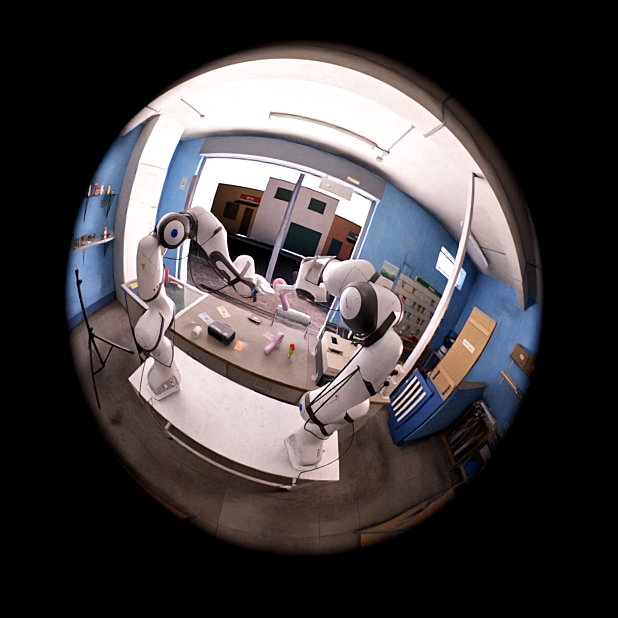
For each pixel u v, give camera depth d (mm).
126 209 812
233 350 848
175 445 598
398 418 1444
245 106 793
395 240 1989
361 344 351
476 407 875
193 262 3887
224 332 852
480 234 1024
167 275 1024
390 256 2073
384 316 326
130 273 1259
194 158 1568
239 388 697
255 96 639
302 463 418
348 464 1013
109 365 577
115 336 879
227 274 561
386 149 1037
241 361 804
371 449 1202
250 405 637
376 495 620
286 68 224
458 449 754
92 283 620
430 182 1082
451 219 1404
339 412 360
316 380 874
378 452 1160
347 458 1083
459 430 998
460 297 2196
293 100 709
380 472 896
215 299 1216
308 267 695
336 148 1456
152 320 350
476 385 973
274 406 686
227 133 1399
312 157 1567
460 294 2175
